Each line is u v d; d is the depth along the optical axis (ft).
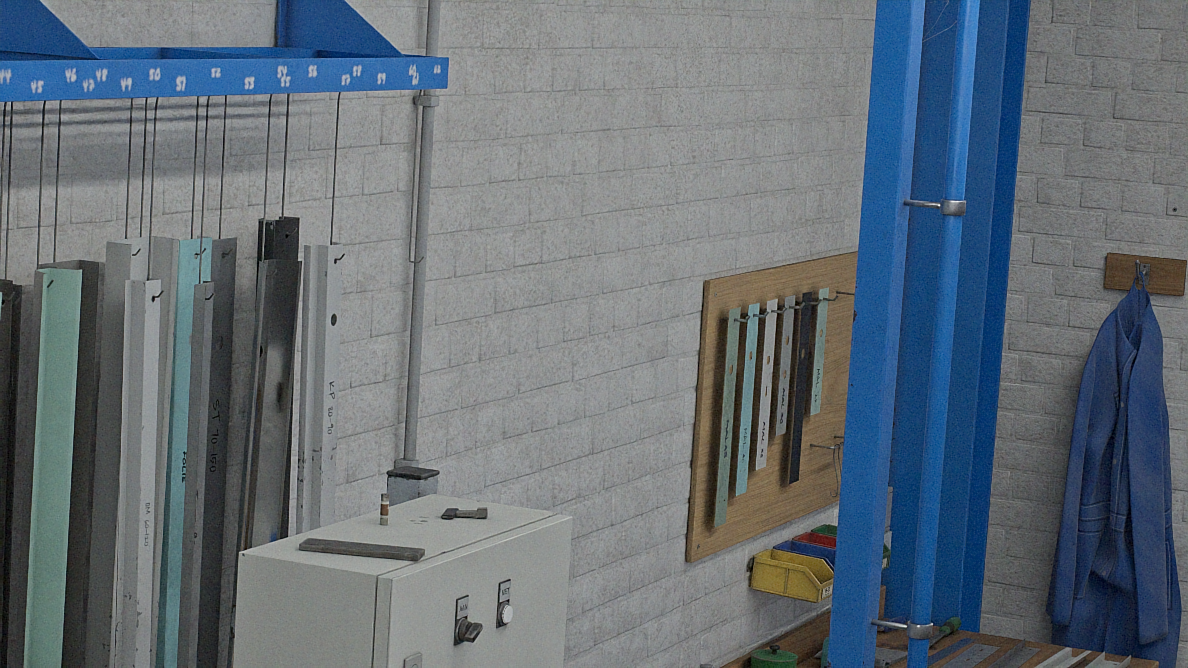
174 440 12.909
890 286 12.025
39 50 11.301
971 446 22.623
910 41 11.895
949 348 12.007
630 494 18.224
